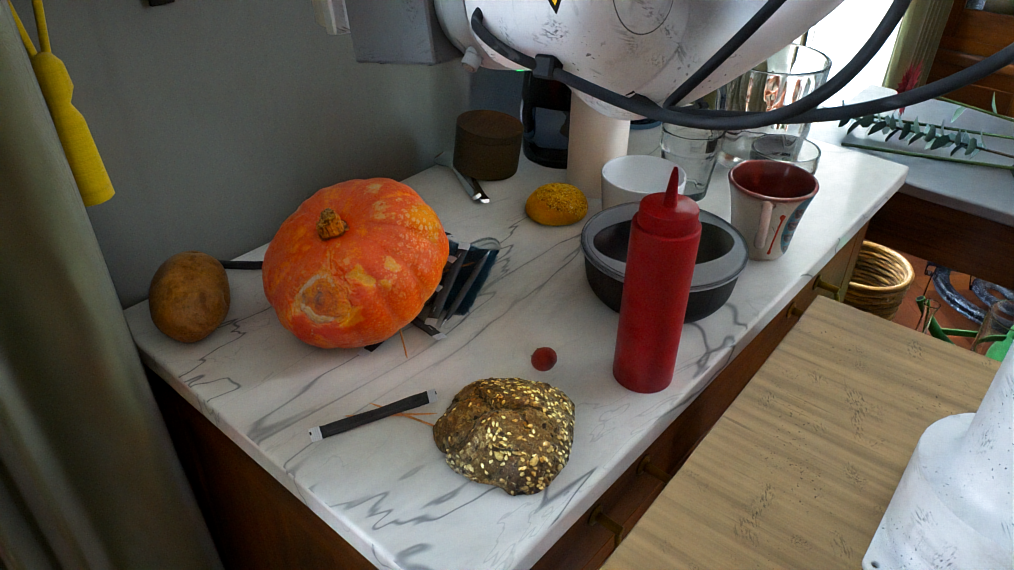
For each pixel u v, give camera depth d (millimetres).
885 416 627
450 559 536
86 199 688
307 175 929
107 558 789
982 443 455
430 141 1070
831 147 1096
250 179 869
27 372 653
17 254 573
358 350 723
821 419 624
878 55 2331
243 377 691
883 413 630
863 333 717
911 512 493
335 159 952
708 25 369
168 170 788
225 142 826
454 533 554
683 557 517
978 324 2061
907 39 2233
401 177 1055
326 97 905
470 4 375
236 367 702
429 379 690
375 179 735
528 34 352
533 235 895
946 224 1195
